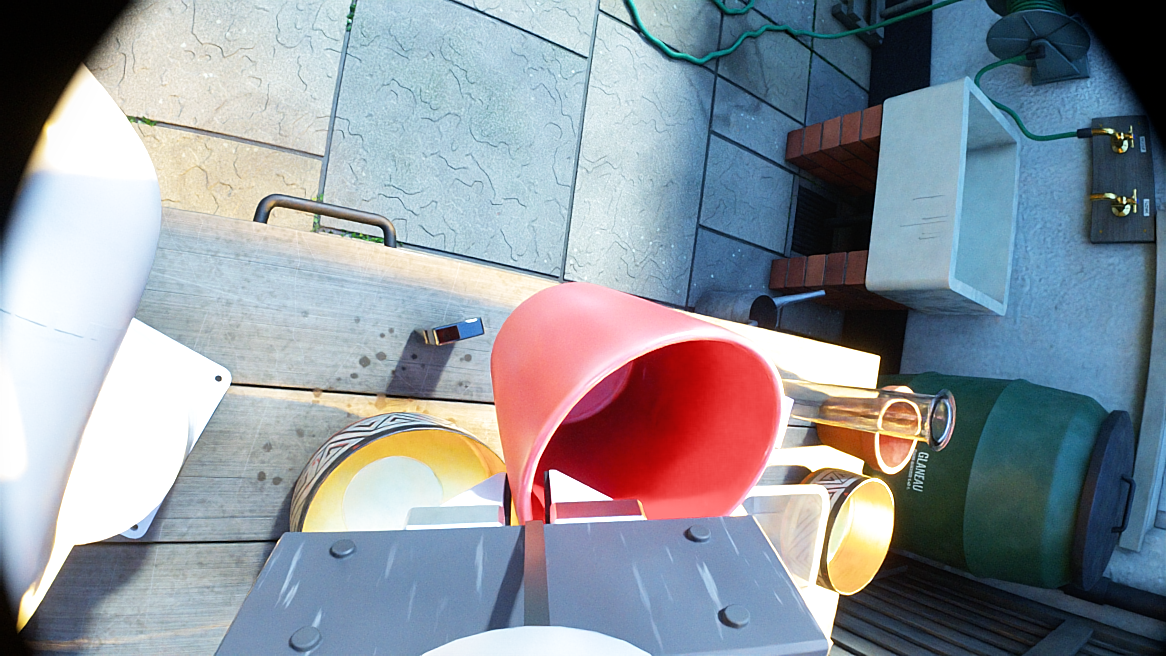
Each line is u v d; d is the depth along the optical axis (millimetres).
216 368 339
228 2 931
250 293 349
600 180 1453
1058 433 1072
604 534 147
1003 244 1576
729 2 1614
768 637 116
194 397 330
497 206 1308
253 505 366
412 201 1199
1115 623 1302
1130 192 1298
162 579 338
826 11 1871
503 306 449
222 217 333
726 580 132
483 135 1264
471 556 137
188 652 351
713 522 154
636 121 1489
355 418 398
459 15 1187
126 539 323
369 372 399
